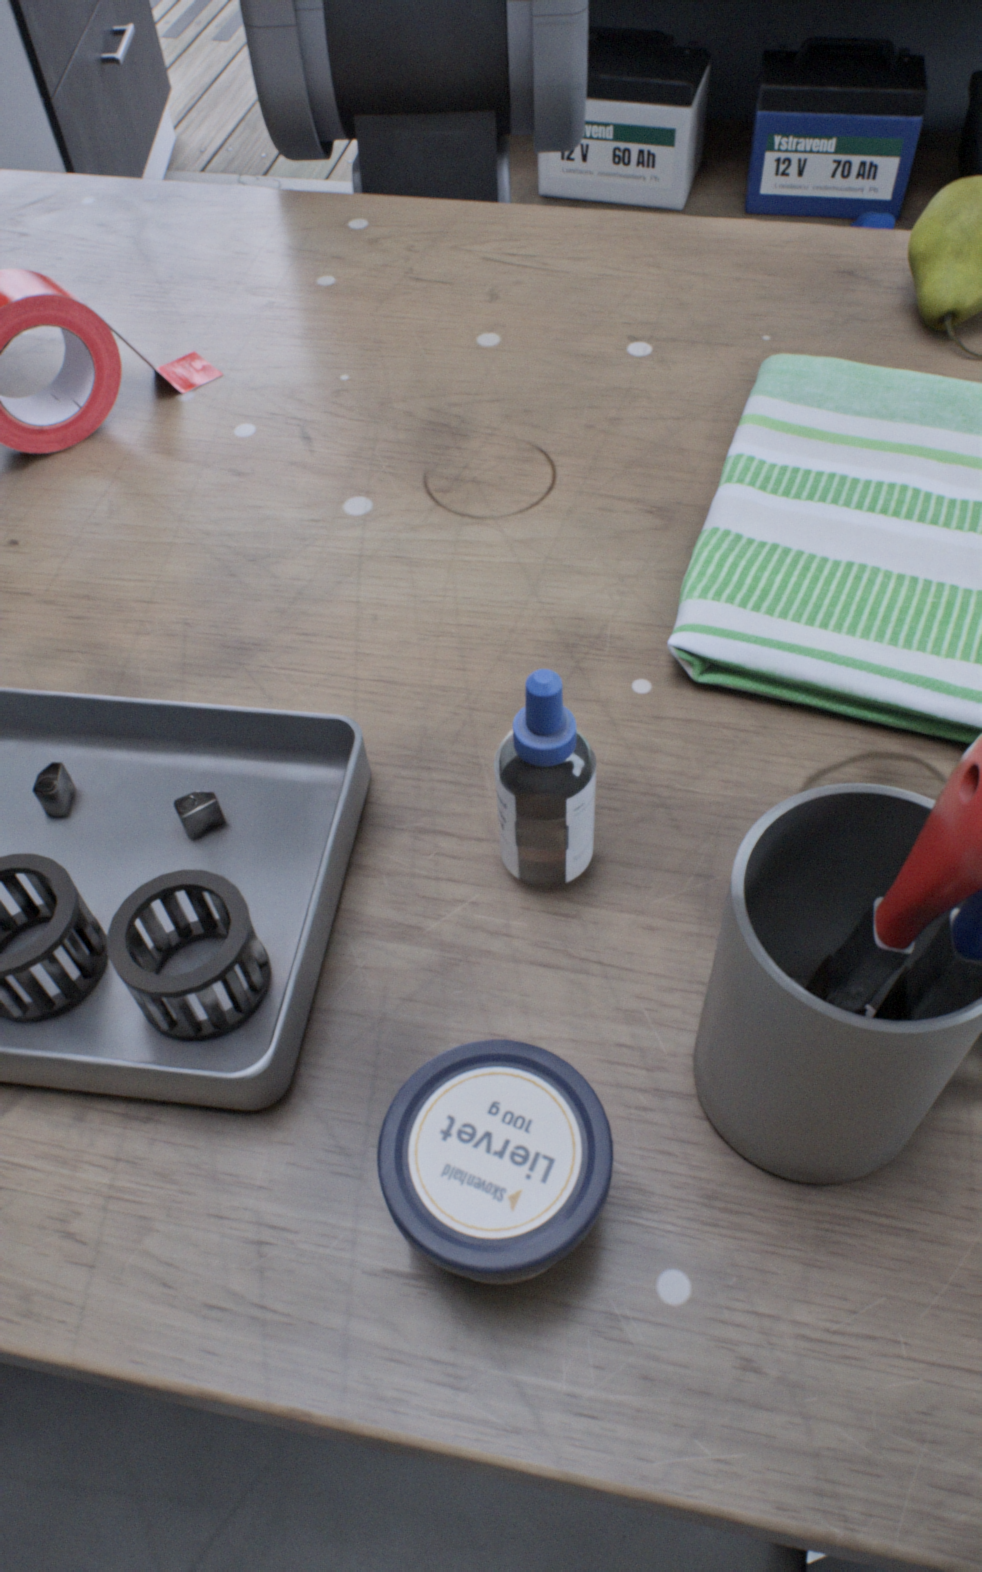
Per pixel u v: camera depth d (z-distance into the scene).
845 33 1.947
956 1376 0.323
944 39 1.925
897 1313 0.334
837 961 0.323
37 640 0.513
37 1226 0.357
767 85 1.683
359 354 0.643
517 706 0.480
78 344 0.581
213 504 0.567
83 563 0.543
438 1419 0.321
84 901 0.397
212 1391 0.327
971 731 0.451
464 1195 0.311
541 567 0.532
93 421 0.599
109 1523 0.991
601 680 0.488
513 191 1.905
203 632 0.513
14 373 0.642
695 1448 0.315
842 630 0.478
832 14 1.929
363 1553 0.972
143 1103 0.380
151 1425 1.036
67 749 0.470
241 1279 0.345
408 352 0.642
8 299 0.536
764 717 0.472
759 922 0.357
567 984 0.401
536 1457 0.314
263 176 2.496
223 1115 0.376
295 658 0.501
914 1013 0.318
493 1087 0.330
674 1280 0.341
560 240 0.712
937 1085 0.308
